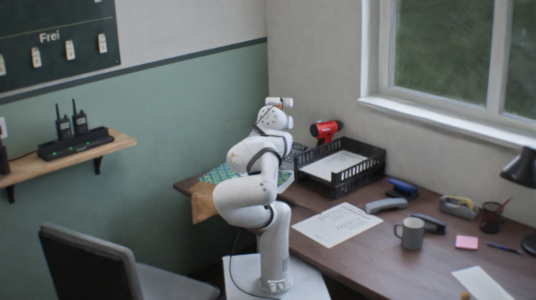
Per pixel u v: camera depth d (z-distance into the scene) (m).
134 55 2.569
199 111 2.894
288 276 1.966
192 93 2.837
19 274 2.431
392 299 1.806
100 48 2.413
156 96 2.701
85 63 2.401
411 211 2.339
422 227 2.044
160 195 2.856
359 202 2.431
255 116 3.159
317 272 2.041
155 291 2.369
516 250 2.006
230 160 1.670
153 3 2.566
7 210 2.329
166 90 2.731
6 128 2.247
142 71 2.617
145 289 2.379
